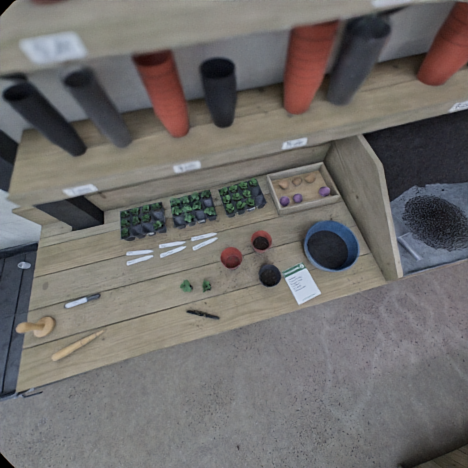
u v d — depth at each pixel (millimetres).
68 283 879
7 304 992
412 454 1301
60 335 801
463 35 552
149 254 923
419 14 637
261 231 878
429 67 645
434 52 618
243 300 838
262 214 990
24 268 1050
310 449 1317
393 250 778
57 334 803
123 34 315
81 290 866
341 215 979
